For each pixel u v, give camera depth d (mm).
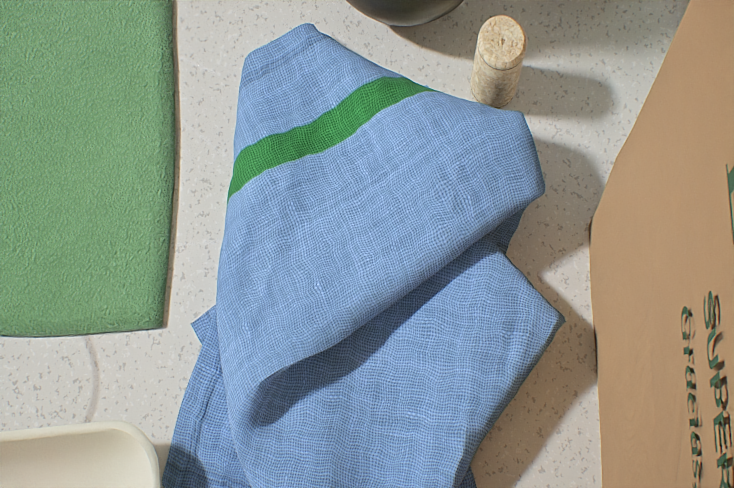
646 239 470
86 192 588
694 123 403
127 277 576
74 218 585
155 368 566
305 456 537
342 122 584
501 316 546
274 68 598
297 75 596
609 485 536
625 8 616
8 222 585
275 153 577
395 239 552
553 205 587
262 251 561
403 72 607
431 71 607
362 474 539
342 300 544
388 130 570
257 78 598
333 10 617
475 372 537
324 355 551
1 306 573
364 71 585
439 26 614
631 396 495
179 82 607
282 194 569
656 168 456
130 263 578
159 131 597
